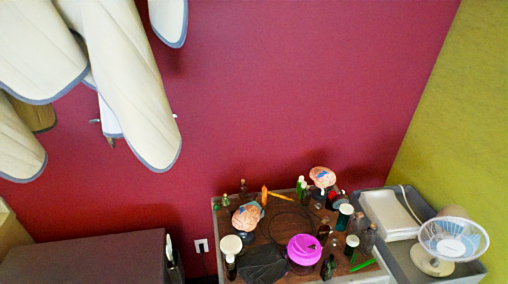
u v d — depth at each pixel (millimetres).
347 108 1234
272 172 1397
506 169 935
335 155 1399
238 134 1219
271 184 1449
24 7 447
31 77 497
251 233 1102
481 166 1020
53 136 1076
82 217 1362
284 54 1034
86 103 1019
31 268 1096
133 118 530
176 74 1010
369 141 1380
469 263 1088
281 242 1090
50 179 1195
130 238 1212
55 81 513
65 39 496
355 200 1291
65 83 522
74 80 525
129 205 1367
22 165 572
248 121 1187
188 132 1169
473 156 1047
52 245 1178
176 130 636
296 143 1307
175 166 1268
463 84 1054
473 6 983
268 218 1181
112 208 1360
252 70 1050
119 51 474
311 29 994
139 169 1243
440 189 1217
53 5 483
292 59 1051
